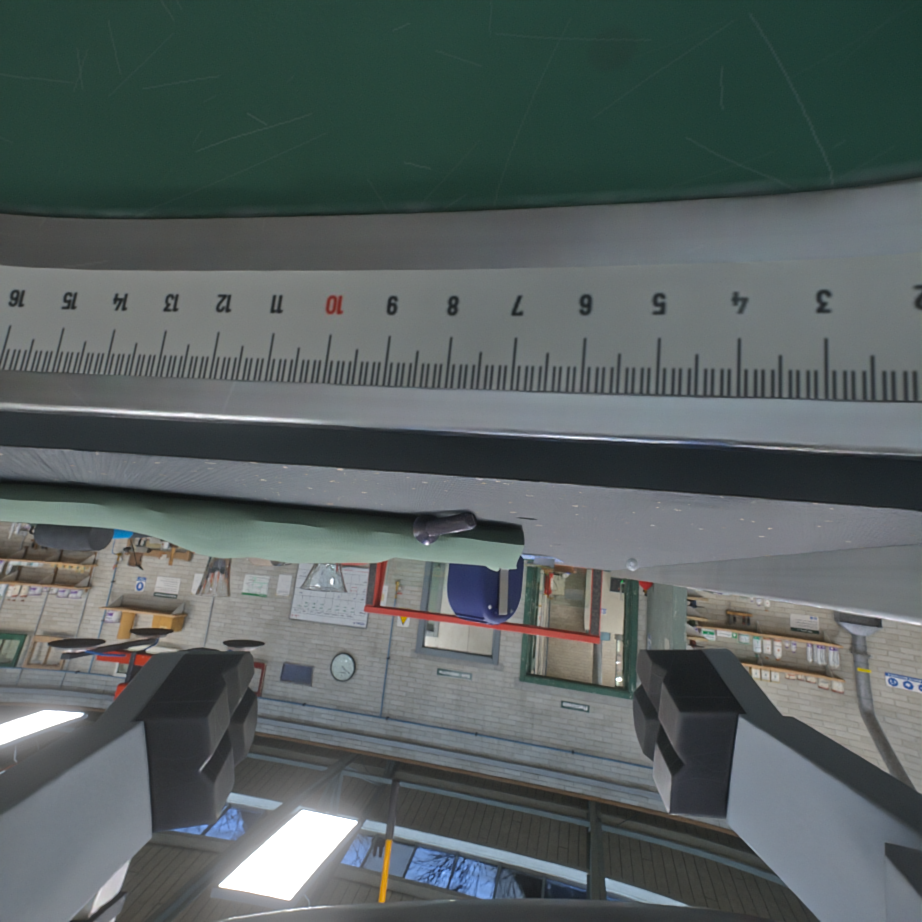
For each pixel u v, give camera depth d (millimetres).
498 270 86
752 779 81
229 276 96
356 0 108
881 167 82
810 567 155
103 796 76
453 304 86
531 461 83
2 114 119
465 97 99
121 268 102
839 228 77
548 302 83
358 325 89
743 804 83
